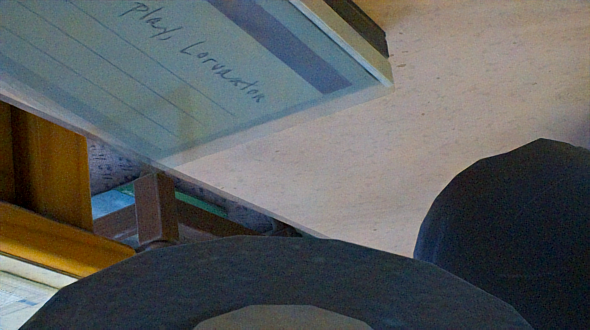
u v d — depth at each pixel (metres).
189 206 2.095
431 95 0.402
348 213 0.473
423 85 0.396
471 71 0.392
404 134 0.423
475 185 0.105
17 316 0.521
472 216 0.103
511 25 0.372
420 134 0.424
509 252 0.100
